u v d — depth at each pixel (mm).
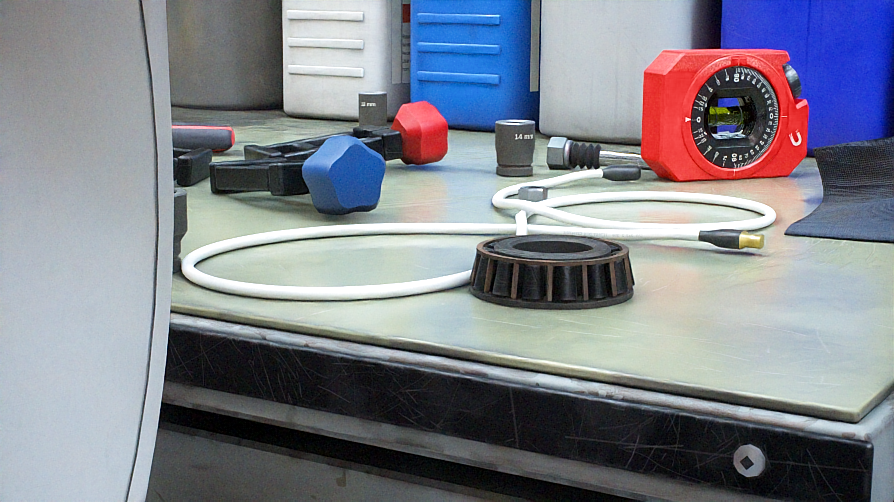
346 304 500
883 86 902
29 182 153
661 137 797
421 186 783
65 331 164
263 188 700
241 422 580
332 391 461
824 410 386
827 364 427
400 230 635
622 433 409
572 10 986
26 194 153
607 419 411
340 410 460
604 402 411
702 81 798
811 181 814
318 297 503
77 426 168
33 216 155
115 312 178
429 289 516
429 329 465
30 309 155
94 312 172
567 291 493
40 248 157
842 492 378
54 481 162
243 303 500
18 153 151
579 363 426
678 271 561
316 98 1132
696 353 438
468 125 1061
